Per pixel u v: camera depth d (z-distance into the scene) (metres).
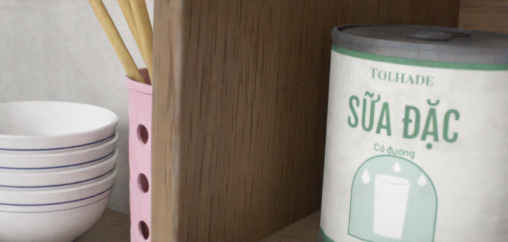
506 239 0.253
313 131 0.308
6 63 0.681
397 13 0.362
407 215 0.244
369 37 0.253
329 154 0.269
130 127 0.429
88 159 0.488
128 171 0.613
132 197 0.437
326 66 0.309
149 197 0.420
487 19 0.429
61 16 0.630
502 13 0.423
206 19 0.238
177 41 0.230
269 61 0.273
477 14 0.432
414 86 0.236
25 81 0.669
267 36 0.269
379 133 0.244
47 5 0.638
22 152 0.465
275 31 0.273
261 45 0.267
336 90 0.260
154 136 0.241
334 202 0.265
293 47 0.285
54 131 0.568
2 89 0.689
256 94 0.269
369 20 0.337
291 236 0.290
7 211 0.474
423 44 0.232
